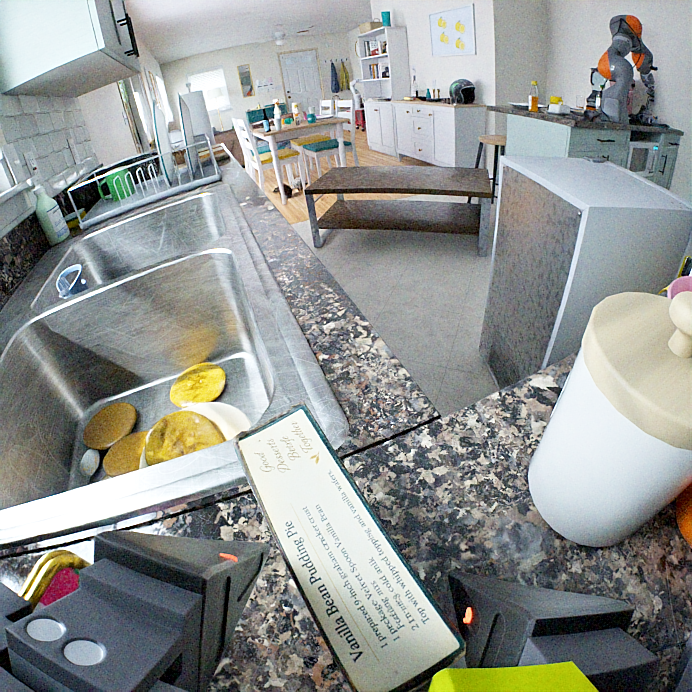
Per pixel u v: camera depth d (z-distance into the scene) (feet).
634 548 0.474
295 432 0.455
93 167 4.343
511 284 3.697
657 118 6.389
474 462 0.688
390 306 6.247
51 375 1.594
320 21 17.472
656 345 0.368
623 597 0.417
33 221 2.401
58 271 2.009
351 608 0.283
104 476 1.411
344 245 8.335
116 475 1.346
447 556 0.554
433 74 11.474
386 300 6.400
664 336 0.377
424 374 4.939
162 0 7.931
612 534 0.450
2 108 1.956
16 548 0.593
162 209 2.548
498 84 9.109
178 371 1.960
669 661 0.302
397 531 0.605
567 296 2.633
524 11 7.646
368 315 6.127
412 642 0.250
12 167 2.131
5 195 1.862
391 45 11.737
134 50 2.965
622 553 0.475
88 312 1.586
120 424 1.658
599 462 0.404
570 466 0.465
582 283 2.546
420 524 0.608
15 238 2.088
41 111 2.730
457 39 9.389
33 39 1.768
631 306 0.432
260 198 2.241
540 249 2.947
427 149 12.022
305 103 25.696
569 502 0.482
